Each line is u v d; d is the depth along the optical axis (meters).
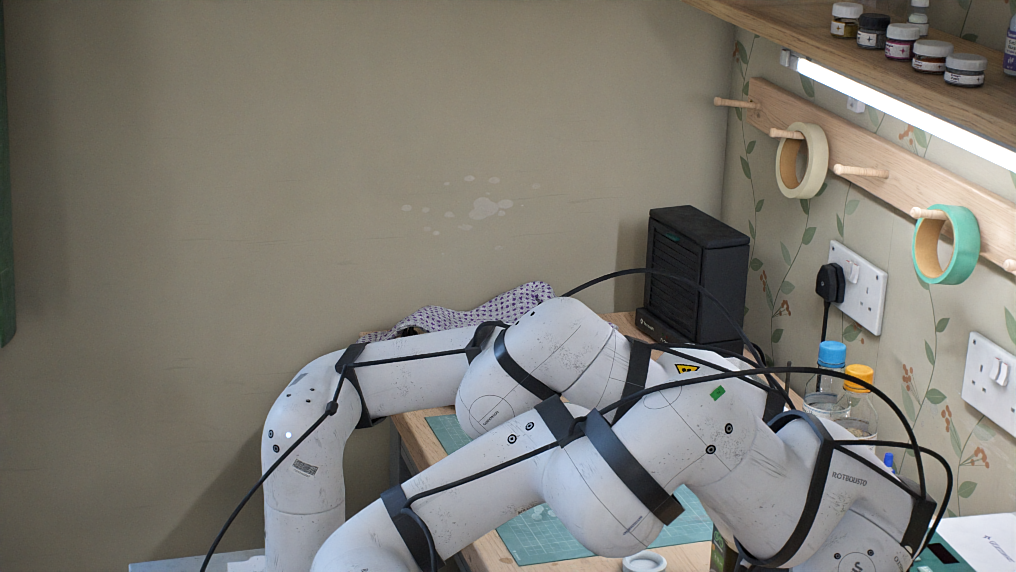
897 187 1.941
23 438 2.307
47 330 2.262
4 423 2.291
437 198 2.363
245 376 2.372
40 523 2.359
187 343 2.329
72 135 2.179
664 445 1.171
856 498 1.266
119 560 2.416
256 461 2.424
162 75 2.186
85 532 2.384
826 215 2.161
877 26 1.690
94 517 2.380
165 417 2.358
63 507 2.360
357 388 1.577
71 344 2.279
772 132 2.104
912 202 1.909
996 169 1.764
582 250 2.460
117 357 2.305
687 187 2.475
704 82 2.423
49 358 2.277
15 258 2.214
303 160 2.285
